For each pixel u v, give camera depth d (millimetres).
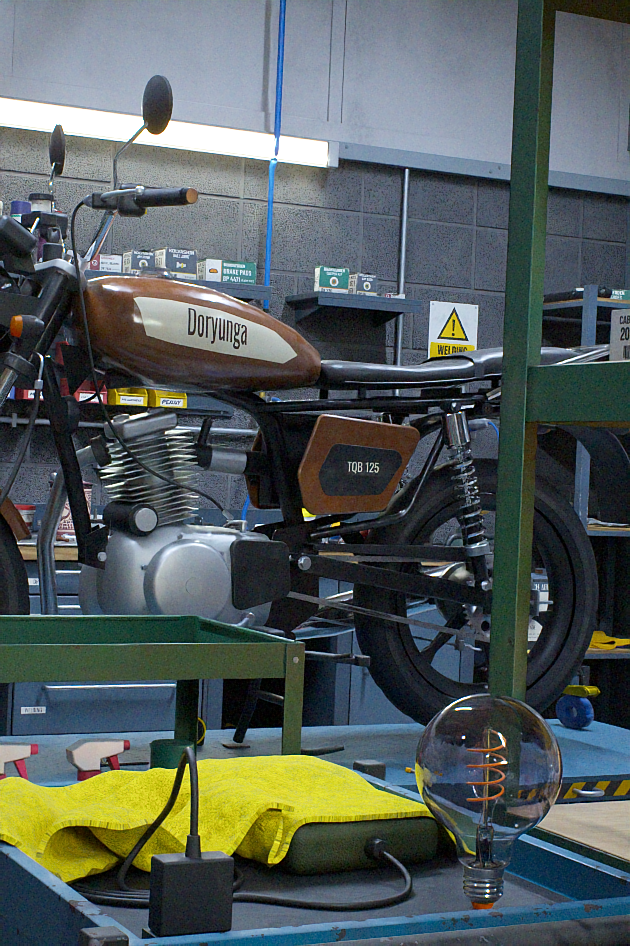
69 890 1021
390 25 6096
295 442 3529
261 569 3370
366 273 5833
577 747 3802
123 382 3306
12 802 1208
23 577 3243
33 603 4850
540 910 1025
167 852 1160
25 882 1070
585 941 944
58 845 1166
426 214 6173
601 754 3720
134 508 3280
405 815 1228
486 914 1008
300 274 5962
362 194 6061
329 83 5987
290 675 2554
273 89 5902
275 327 3363
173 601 3260
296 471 3482
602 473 3912
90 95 5596
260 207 5886
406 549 3527
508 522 1402
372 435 3448
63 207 5577
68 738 3626
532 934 932
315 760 1344
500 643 1406
